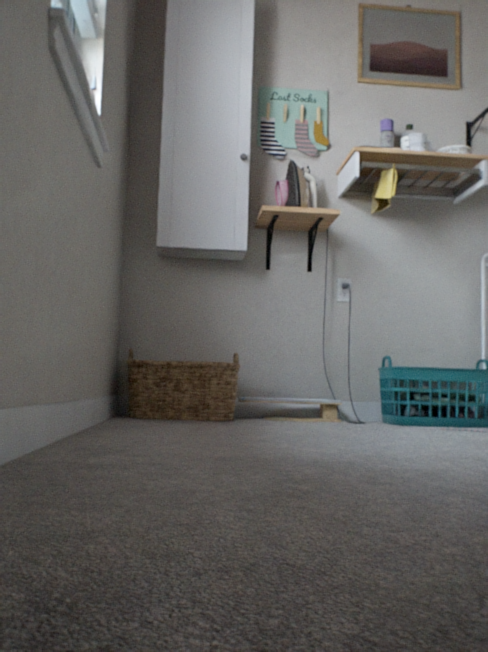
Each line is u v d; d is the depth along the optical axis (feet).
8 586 1.392
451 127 10.126
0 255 3.373
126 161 9.377
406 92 10.112
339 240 9.784
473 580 1.546
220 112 9.140
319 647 1.115
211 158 9.064
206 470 3.414
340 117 9.972
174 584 1.442
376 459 4.234
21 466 3.345
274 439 5.631
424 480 3.288
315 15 10.093
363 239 9.821
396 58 10.122
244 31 9.261
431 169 8.938
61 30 4.381
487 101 10.224
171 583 1.449
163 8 9.875
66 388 5.377
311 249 9.715
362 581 1.509
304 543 1.864
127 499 2.485
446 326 9.811
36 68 3.970
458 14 10.262
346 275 9.743
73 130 5.242
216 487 2.849
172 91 9.078
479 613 1.314
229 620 1.230
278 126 9.811
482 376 8.653
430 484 3.151
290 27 10.036
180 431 6.254
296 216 8.939
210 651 1.084
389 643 1.142
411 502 2.617
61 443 4.661
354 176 8.846
